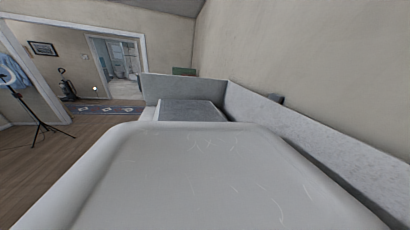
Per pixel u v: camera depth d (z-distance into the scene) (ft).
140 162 0.488
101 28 5.241
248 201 0.396
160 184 0.415
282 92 1.034
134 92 15.660
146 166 0.474
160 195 0.383
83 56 9.843
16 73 5.571
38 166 5.115
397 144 0.498
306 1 0.857
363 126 0.588
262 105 1.171
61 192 0.349
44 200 0.327
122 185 0.397
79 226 0.296
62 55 9.660
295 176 0.512
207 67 3.470
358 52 0.609
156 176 0.440
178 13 5.230
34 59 9.511
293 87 0.939
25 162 5.214
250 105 1.357
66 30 8.799
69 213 0.310
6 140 6.181
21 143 6.115
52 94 6.842
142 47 5.952
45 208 0.312
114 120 9.046
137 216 0.327
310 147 0.753
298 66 0.904
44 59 9.619
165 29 5.689
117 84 18.233
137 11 5.139
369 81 0.572
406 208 0.440
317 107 0.779
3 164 5.022
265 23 1.247
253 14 1.445
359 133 0.600
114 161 0.478
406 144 0.478
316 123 0.723
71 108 9.934
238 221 0.343
